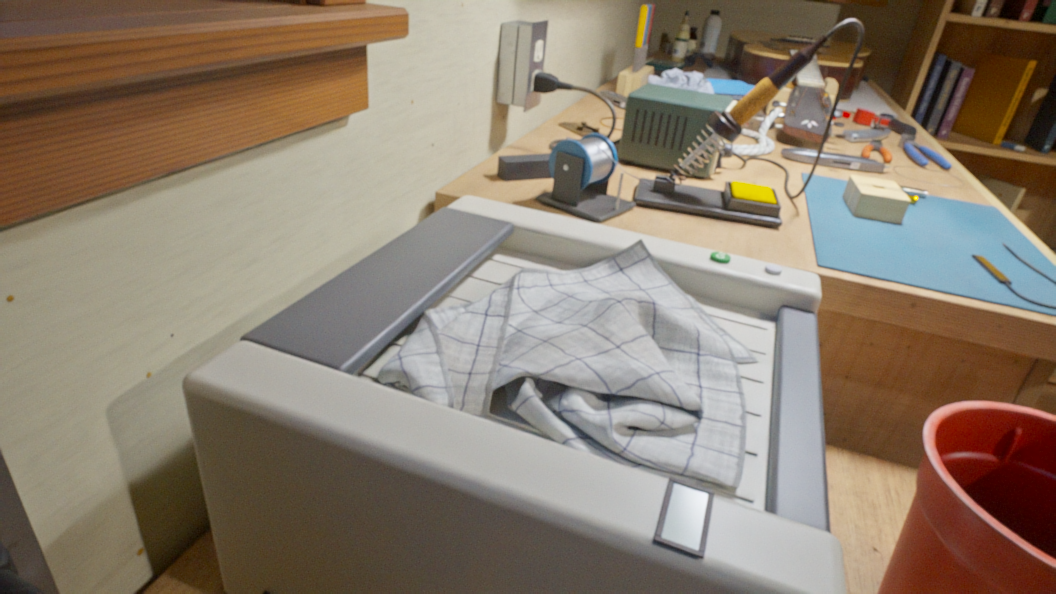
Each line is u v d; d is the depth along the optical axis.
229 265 0.453
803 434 0.373
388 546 0.335
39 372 0.335
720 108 0.812
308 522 0.353
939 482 0.384
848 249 0.676
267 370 0.352
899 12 2.040
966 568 0.371
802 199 0.827
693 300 0.526
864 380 0.683
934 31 1.789
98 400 0.374
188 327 0.429
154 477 0.432
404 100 0.635
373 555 0.344
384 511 0.324
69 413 0.358
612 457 0.346
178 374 0.431
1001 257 0.699
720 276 0.532
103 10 0.338
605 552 0.280
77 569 0.388
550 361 0.388
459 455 0.308
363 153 0.586
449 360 0.406
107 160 0.327
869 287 0.610
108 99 0.319
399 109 0.630
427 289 0.453
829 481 0.593
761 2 2.152
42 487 0.353
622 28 1.586
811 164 0.993
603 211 0.692
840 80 1.484
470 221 0.573
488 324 0.447
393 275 0.467
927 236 0.737
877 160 1.059
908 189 0.876
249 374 0.348
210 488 0.374
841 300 0.625
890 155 1.047
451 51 0.709
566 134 1.012
